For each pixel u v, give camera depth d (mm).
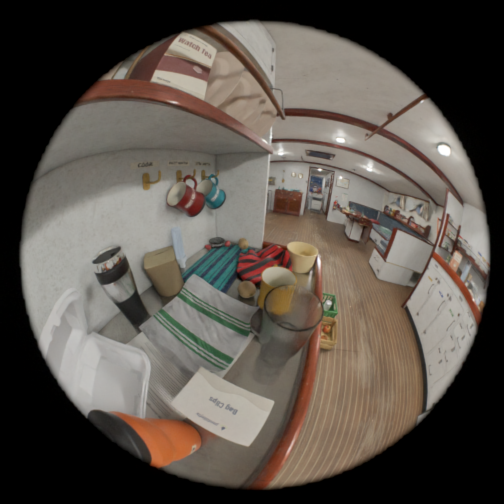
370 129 734
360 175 3510
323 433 340
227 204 599
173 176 363
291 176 4841
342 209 3207
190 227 509
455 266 428
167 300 342
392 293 1582
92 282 186
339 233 3830
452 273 428
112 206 212
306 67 272
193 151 394
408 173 1211
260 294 338
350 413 428
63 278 102
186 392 123
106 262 165
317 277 422
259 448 72
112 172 179
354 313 1351
